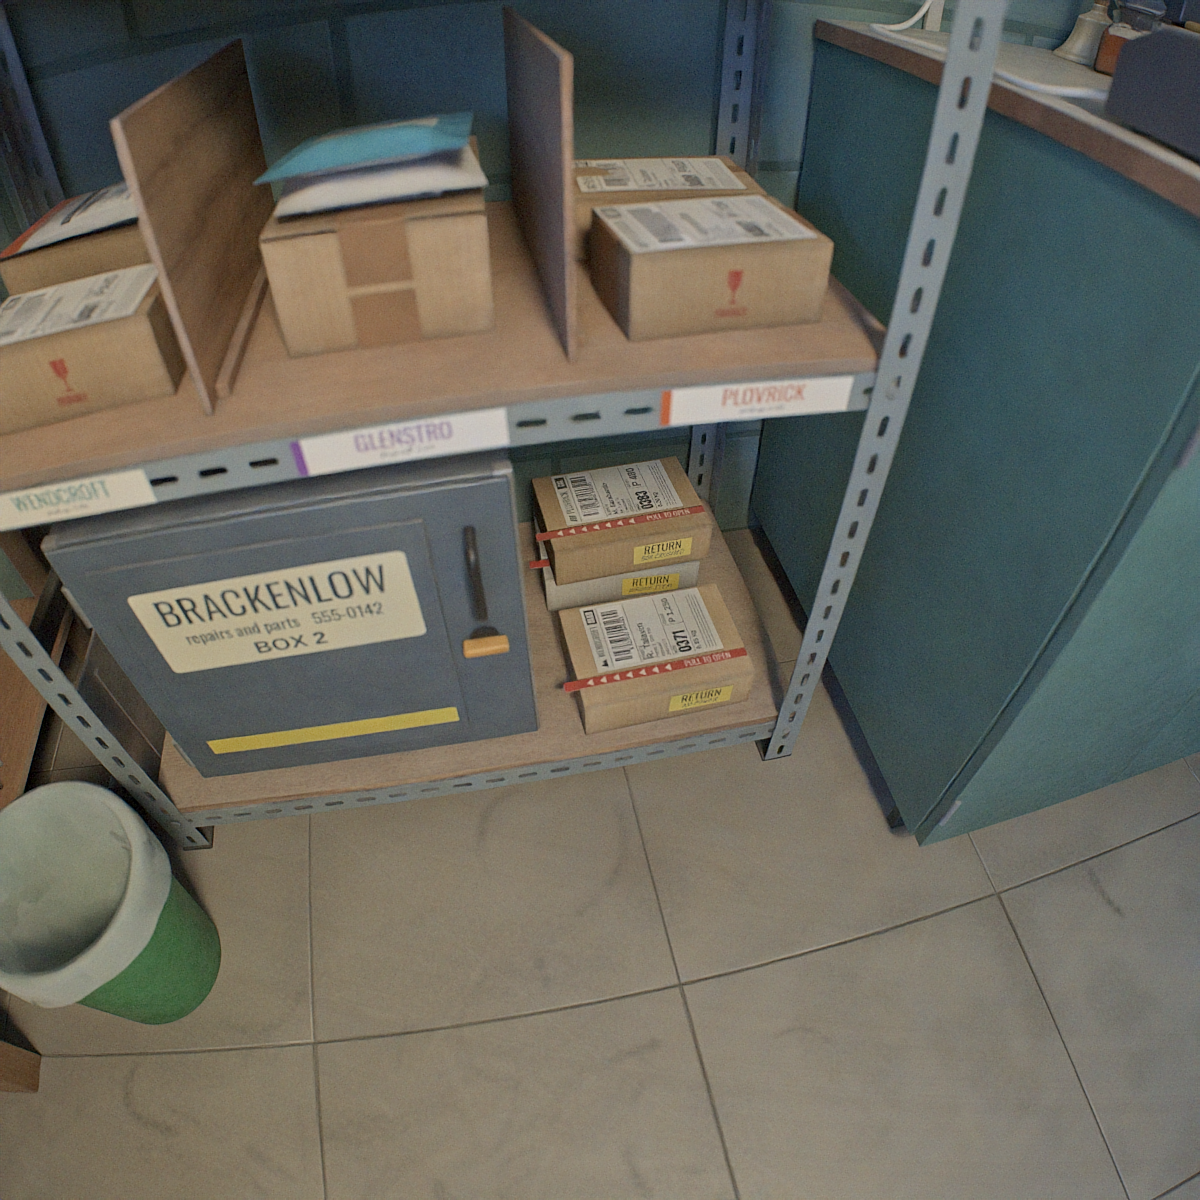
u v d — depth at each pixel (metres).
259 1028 0.721
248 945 0.785
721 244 0.520
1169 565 0.488
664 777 0.954
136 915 0.575
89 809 0.660
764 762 0.968
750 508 1.233
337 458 0.514
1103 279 0.430
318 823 0.899
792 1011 0.750
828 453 0.901
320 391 0.512
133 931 0.570
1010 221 0.505
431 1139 0.654
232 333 0.552
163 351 0.493
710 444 1.094
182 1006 0.700
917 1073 0.694
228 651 0.662
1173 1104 0.635
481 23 0.650
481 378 0.519
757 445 1.139
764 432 1.096
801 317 0.574
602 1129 0.667
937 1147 0.639
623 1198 0.619
